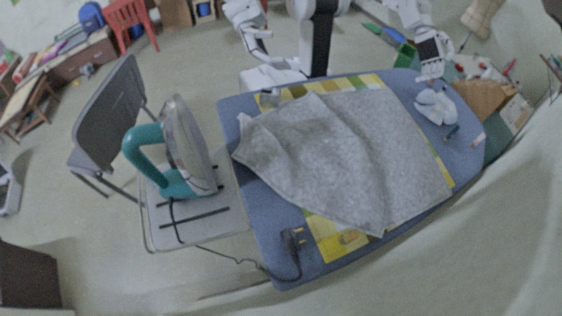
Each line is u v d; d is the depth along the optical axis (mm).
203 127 1486
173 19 2139
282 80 1102
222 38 2131
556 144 106
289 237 336
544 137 178
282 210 398
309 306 235
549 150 120
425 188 416
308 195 408
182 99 258
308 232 377
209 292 956
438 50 392
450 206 420
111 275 931
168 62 1916
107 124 659
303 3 617
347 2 651
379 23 2542
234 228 398
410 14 394
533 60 715
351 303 179
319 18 701
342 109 523
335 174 422
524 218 82
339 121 465
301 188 413
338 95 550
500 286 51
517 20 700
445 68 751
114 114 682
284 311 253
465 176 438
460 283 87
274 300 370
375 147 469
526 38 696
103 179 811
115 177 1264
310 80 584
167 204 415
